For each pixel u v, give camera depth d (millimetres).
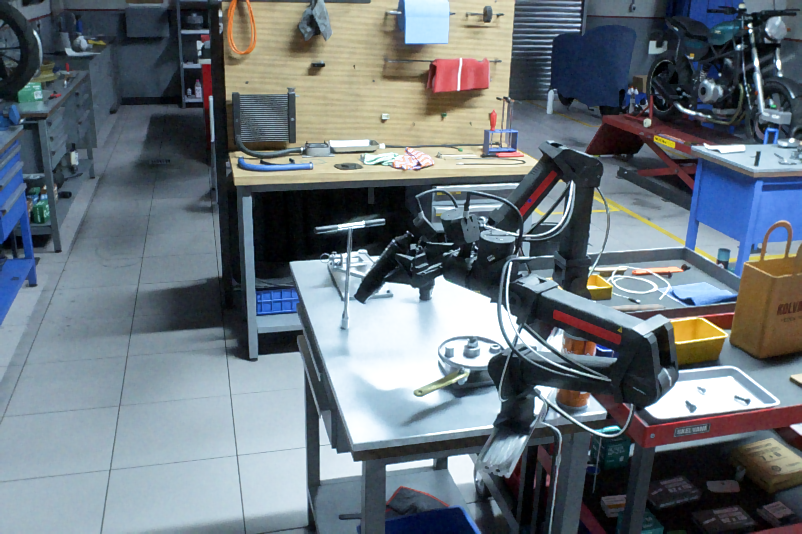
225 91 3644
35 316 3921
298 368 3488
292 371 3461
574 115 10228
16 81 4485
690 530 1776
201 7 9957
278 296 3594
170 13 9886
